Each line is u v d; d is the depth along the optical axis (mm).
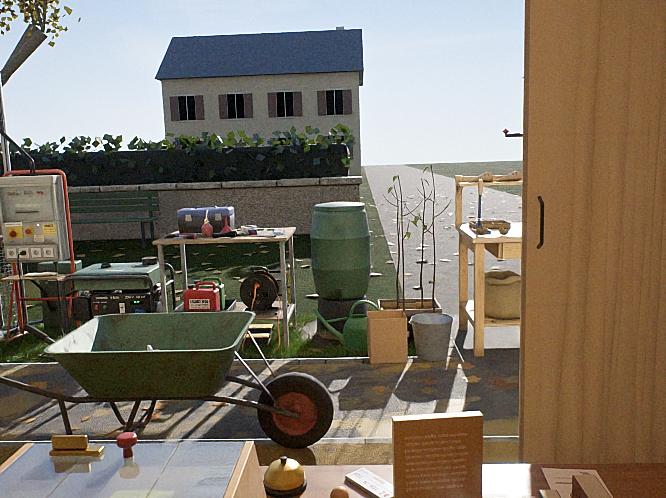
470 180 4396
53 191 4506
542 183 2152
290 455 2767
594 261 2209
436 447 938
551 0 2067
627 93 2105
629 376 2258
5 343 4600
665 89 2091
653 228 2173
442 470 944
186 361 2522
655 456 2304
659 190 2148
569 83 2113
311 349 4201
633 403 2276
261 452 2805
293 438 2806
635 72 2091
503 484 1105
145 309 4380
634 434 2296
